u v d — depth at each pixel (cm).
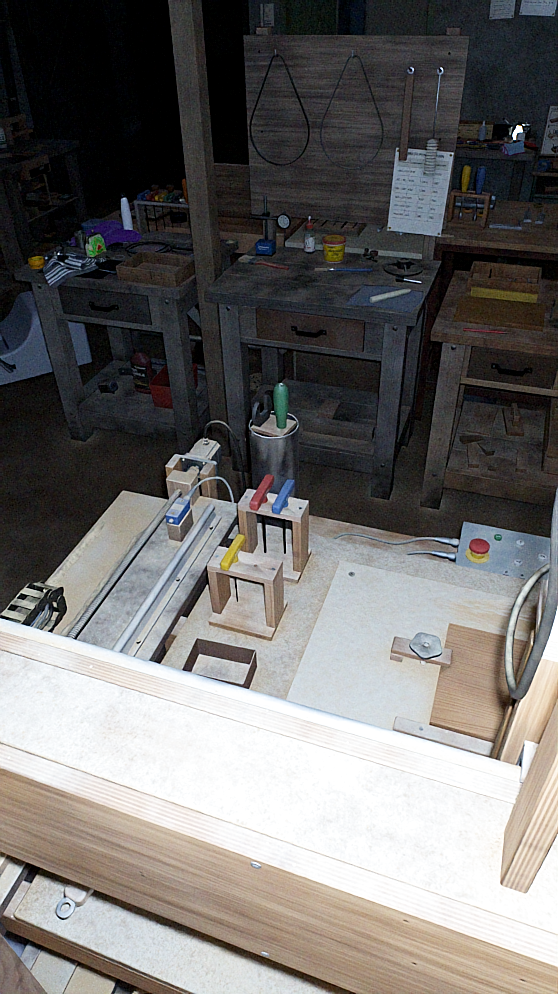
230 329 259.7
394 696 105.1
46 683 57.8
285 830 47.5
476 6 420.0
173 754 52.3
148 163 742.7
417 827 47.5
